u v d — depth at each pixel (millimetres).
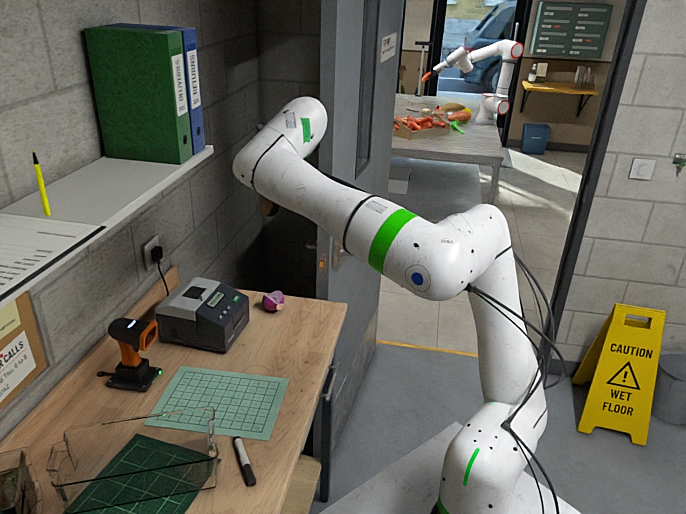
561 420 2668
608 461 2456
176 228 1890
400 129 4156
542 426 1158
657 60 2221
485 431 1068
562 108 6480
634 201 2484
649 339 2454
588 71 5935
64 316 1351
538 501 1237
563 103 6454
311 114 1154
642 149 2380
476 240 977
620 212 2517
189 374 1483
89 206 1136
